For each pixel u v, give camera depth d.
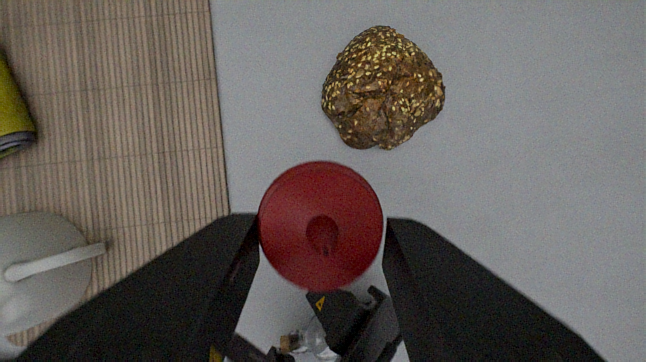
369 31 0.261
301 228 0.104
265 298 0.277
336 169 0.120
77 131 0.271
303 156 0.282
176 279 0.080
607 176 0.292
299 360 0.276
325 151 0.283
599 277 0.289
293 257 0.104
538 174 0.290
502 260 0.286
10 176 0.268
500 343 0.063
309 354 0.277
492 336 0.065
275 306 0.277
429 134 0.287
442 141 0.287
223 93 0.281
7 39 0.271
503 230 0.287
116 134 0.272
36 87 0.271
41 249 0.230
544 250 0.288
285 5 0.285
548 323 0.069
